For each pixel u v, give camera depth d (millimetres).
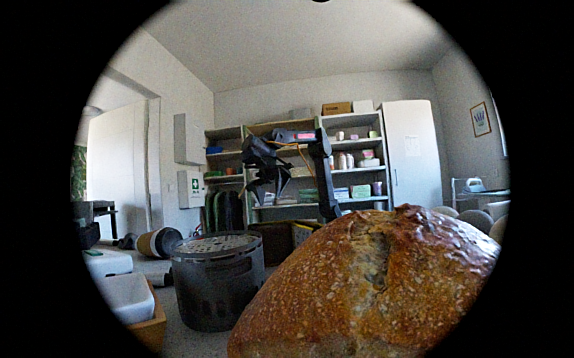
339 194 2160
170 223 1791
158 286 245
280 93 2737
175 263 164
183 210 2008
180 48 1836
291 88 2720
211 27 1632
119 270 269
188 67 2177
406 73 2522
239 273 172
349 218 126
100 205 1295
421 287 63
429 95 2476
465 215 248
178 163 1988
